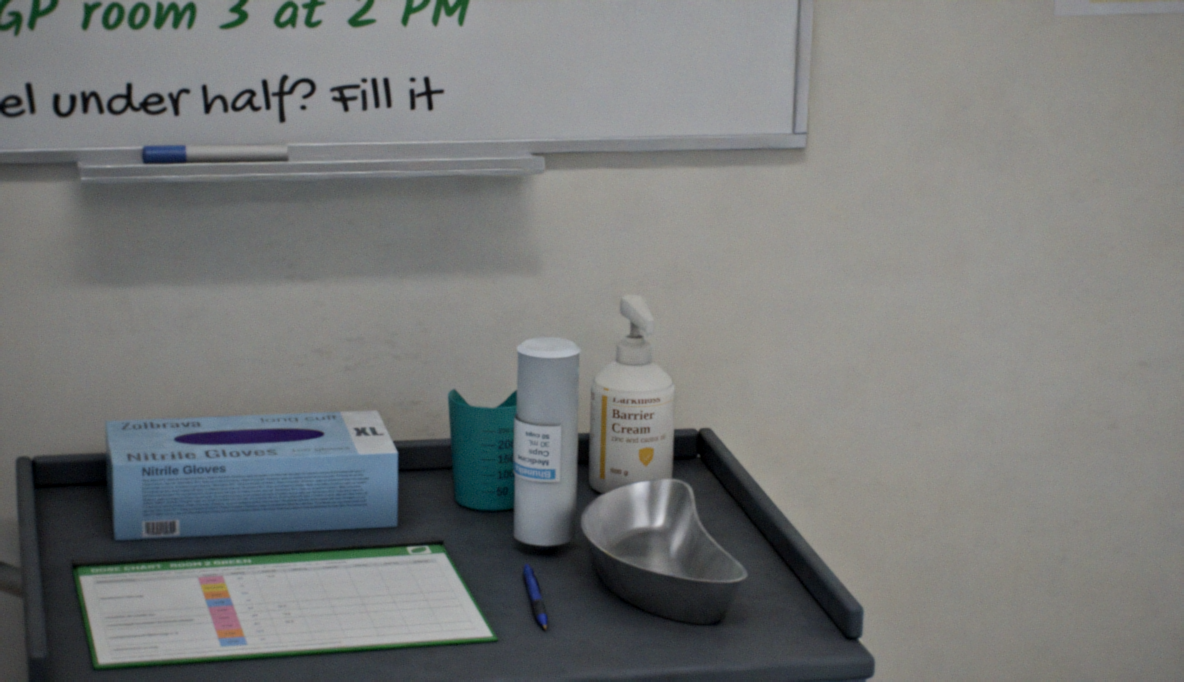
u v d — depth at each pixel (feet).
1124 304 8.967
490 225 8.444
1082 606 9.230
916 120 8.647
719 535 7.917
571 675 6.911
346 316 8.424
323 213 8.324
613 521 7.829
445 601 7.325
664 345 8.668
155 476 7.723
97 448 8.369
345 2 8.128
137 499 7.730
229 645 6.995
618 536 7.842
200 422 8.077
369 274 8.404
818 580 7.393
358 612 7.234
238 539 7.786
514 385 8.598
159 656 6.914
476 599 7.386
